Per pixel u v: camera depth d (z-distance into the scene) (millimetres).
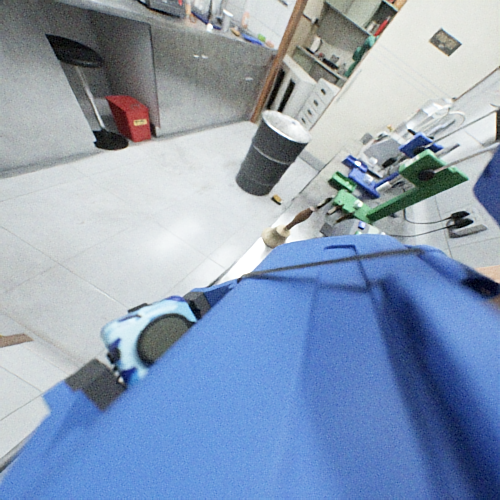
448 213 774
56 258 950
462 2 1280
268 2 1755
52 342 791
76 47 966
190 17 1172
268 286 67
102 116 1604
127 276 1034
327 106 2226
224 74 1679
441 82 1580
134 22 1045
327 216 616
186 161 1723
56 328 818
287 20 1782
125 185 1334
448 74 1532
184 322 73
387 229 742
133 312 74
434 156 463
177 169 1623
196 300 94
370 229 459
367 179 852
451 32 1384
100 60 1011
